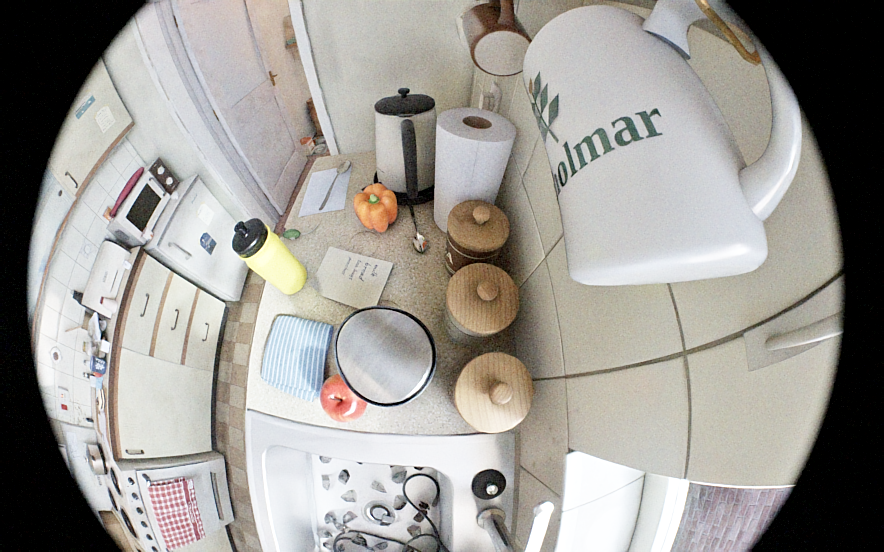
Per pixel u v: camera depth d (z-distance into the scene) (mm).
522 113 300
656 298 110
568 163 54
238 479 822
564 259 236
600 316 173
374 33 454
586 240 52
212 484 623
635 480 151
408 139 320
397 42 500
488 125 302
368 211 406
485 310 279
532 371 311
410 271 444
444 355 384
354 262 440
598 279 55
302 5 270
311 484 386
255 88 894
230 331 1242
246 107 890
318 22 361
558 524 144
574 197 54
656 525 88
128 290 415
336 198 521
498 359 257
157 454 368
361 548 321
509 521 259
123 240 456
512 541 178
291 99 1546
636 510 129
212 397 1004
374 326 245
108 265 313
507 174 413
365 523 360
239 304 1326
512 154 378
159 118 362
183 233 750
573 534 131
